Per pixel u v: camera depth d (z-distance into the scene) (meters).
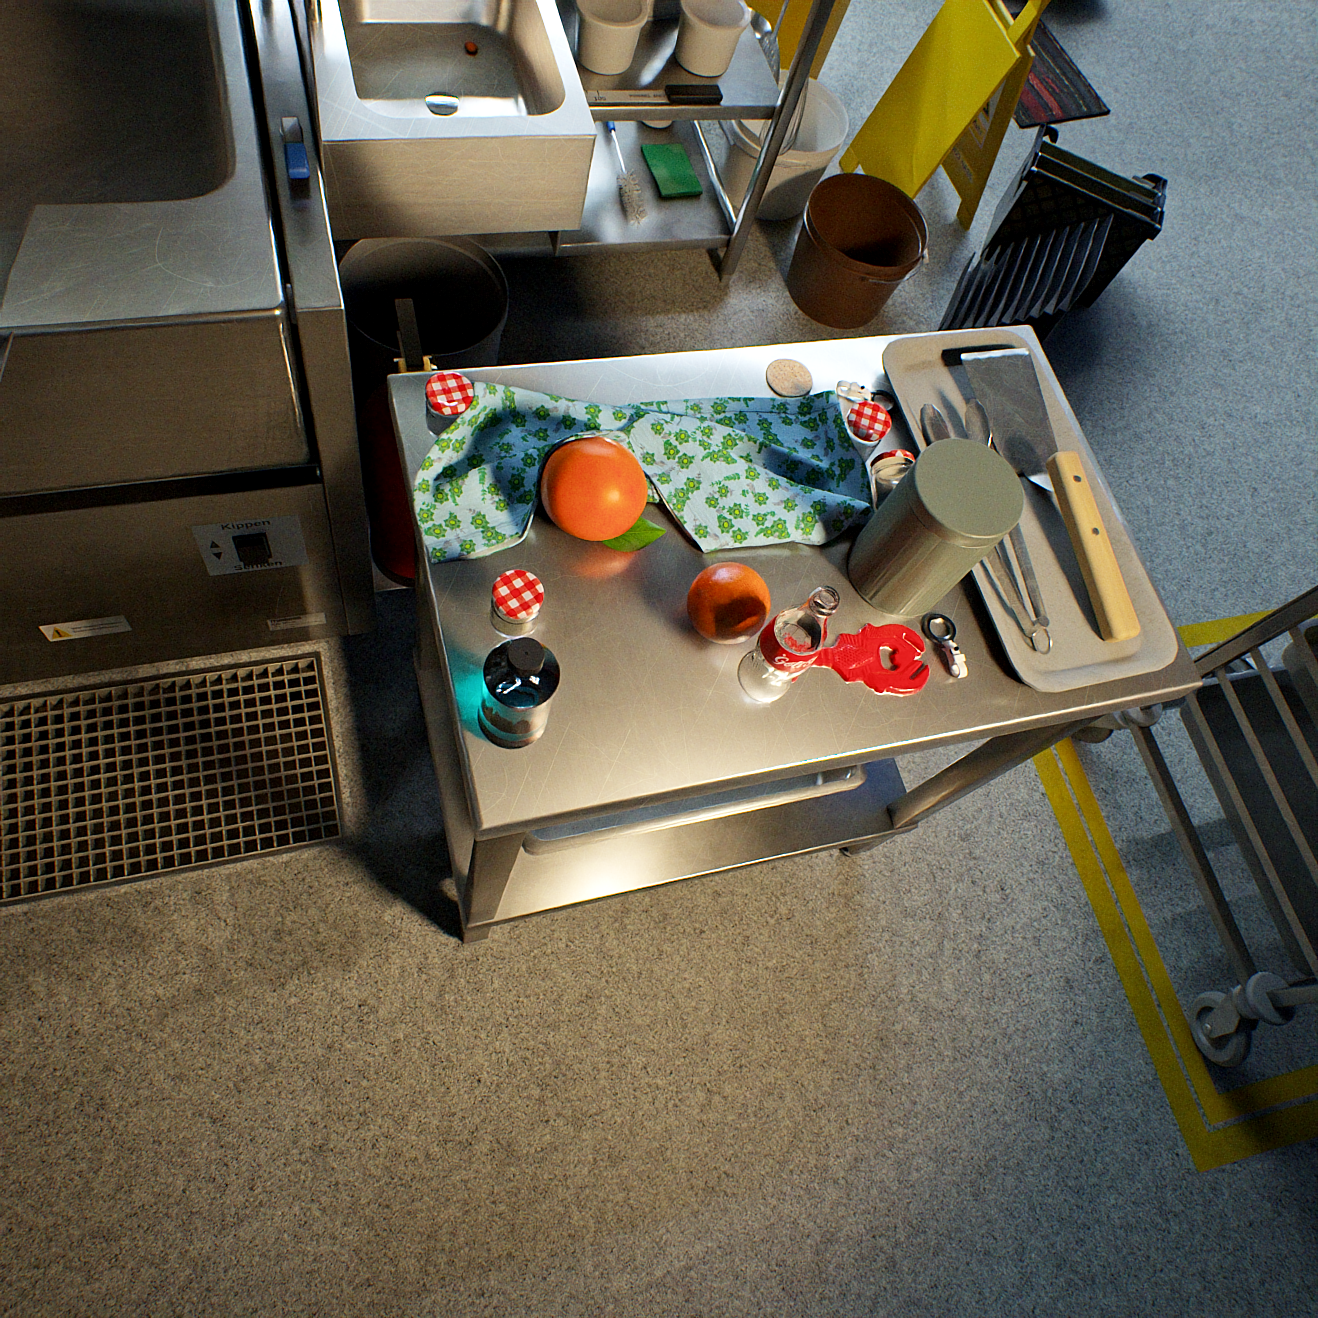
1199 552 2.268
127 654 1.524
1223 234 2.752
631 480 0.904
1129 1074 1.753
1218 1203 1.693
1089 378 2.425
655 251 2.326
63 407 1.016
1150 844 1.945
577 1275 1.476
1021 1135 1.677
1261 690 1.855
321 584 1.475
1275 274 2.723
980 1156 1.651
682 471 1.008
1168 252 2.676
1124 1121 1.718
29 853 1.682
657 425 1.012
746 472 1.014
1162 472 2.346
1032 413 1.138
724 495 1.005
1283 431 2.482
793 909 1.761
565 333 2.181
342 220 1.249
